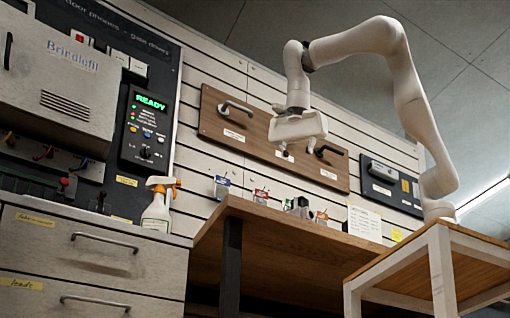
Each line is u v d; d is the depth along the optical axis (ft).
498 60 9.338
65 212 4.066
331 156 7.800
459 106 10.381
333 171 7.727
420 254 3.670
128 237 4.322
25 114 4.877
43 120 4.948
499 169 12.486
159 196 4.814
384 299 4.530
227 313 3.978
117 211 5.413
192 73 6.740
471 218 14.673
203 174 6.403
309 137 4.892
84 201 5.238
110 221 4.259
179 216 5.983
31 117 4.910
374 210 8.149
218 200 6.385
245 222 4.399
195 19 8.323
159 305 4.302
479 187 13.180
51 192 5.074
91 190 5.316
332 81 9.613
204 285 5.678
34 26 5.160
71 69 5.231
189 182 6.206
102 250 4.159
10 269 3.734
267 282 5.662
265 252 4.954
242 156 6.827
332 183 7.635
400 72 4.513
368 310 6.698
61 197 5.115
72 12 5.831
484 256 3.755
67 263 3.970
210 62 6.984
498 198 13.732
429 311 4.889
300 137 4.921
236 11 8.207
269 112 7.375
